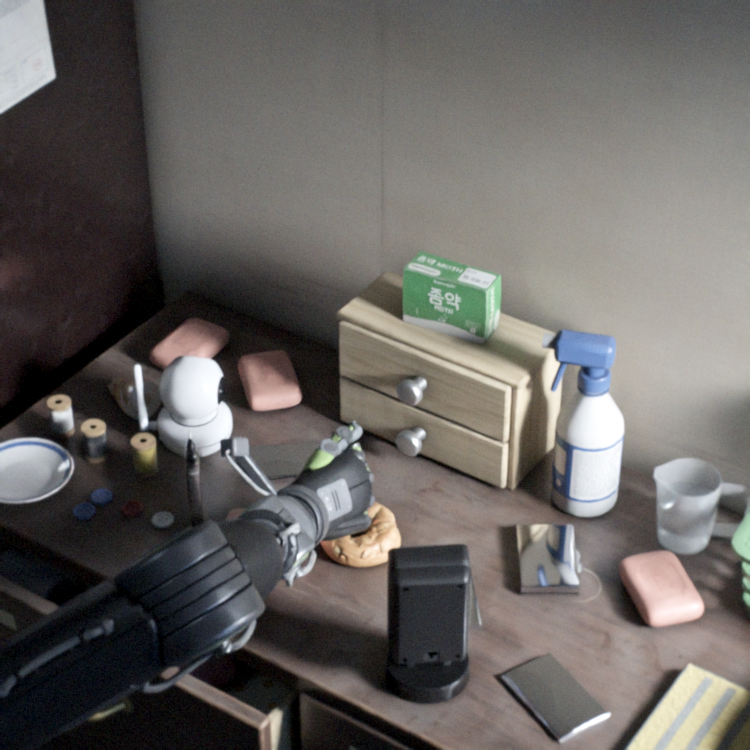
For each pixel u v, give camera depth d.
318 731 1.778
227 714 1.753
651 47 1.732
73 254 2.155
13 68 1.955
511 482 1.977
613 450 1.897
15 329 2.111
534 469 2.011
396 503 1.966
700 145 1.757
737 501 1.963
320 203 2.097
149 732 1.857
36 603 1.869
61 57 2.016
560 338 1.847
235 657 1.810
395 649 1.709
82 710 1.387
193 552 1.360
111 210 2.188
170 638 1.358
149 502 1.968
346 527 1.813
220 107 2.111
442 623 1.689
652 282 1.877
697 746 1.670
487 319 1.928
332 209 2.091
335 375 2.151
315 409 2.099
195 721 1.793
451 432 1.975
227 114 2.110
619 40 1.749
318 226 2.119
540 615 1.827
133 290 2.283
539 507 1.960
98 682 1.372
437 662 1.744
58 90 2.030
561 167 1.868
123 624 1.362
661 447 1.987
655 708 1.710
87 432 1.999
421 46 1.893
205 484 1.992
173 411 1.996
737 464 1.936
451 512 1.954
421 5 1.865
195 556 1.359
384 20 1.903
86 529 1.933
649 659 1.778
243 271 2.235
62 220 2.115
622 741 1.694
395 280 2.046
